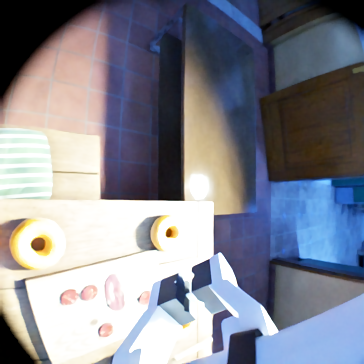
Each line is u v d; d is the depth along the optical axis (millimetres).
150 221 548
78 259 431
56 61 945
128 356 66
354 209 5226
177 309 84
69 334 397
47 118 949
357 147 1596
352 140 1622
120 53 1182
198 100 1053
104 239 470
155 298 86
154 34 1330
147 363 64
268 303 2359
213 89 1123
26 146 537
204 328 683
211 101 1114
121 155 1222
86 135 702
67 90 1002
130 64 1231
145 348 73
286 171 2127
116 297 469
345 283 1747
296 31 1999
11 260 344
